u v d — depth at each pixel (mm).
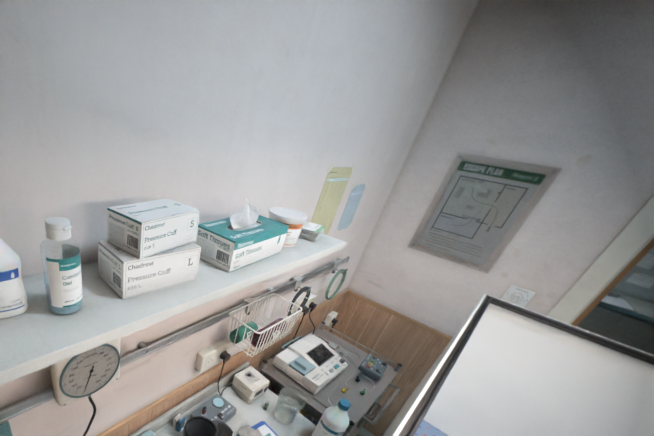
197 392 1284
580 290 1328
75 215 600
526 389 1174
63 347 439
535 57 1260
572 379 1079
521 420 1209
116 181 623
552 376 1113
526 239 1414
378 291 1934
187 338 1068
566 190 1293
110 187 620
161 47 558
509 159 1386
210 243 714
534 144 1323
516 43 1286
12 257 443
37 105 478
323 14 779
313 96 903
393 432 641
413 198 1679
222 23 613
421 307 1788
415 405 656
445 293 1688
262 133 836
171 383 1140
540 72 1261
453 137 1500
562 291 1376
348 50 910
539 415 1167
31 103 472
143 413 1086
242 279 681
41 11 430
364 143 1254
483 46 1353
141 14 513
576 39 1179
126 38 515
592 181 1240
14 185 508
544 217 1357
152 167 662
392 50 1066
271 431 1230
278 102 820
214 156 762
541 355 1119
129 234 532
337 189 1286
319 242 949
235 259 694
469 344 1264
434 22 1166
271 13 677
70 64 481
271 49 723
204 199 809
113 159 597
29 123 482
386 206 1781
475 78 1396
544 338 1102
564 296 1366
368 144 1281
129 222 521
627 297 2925
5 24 413
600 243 1266
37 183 529
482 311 1061
